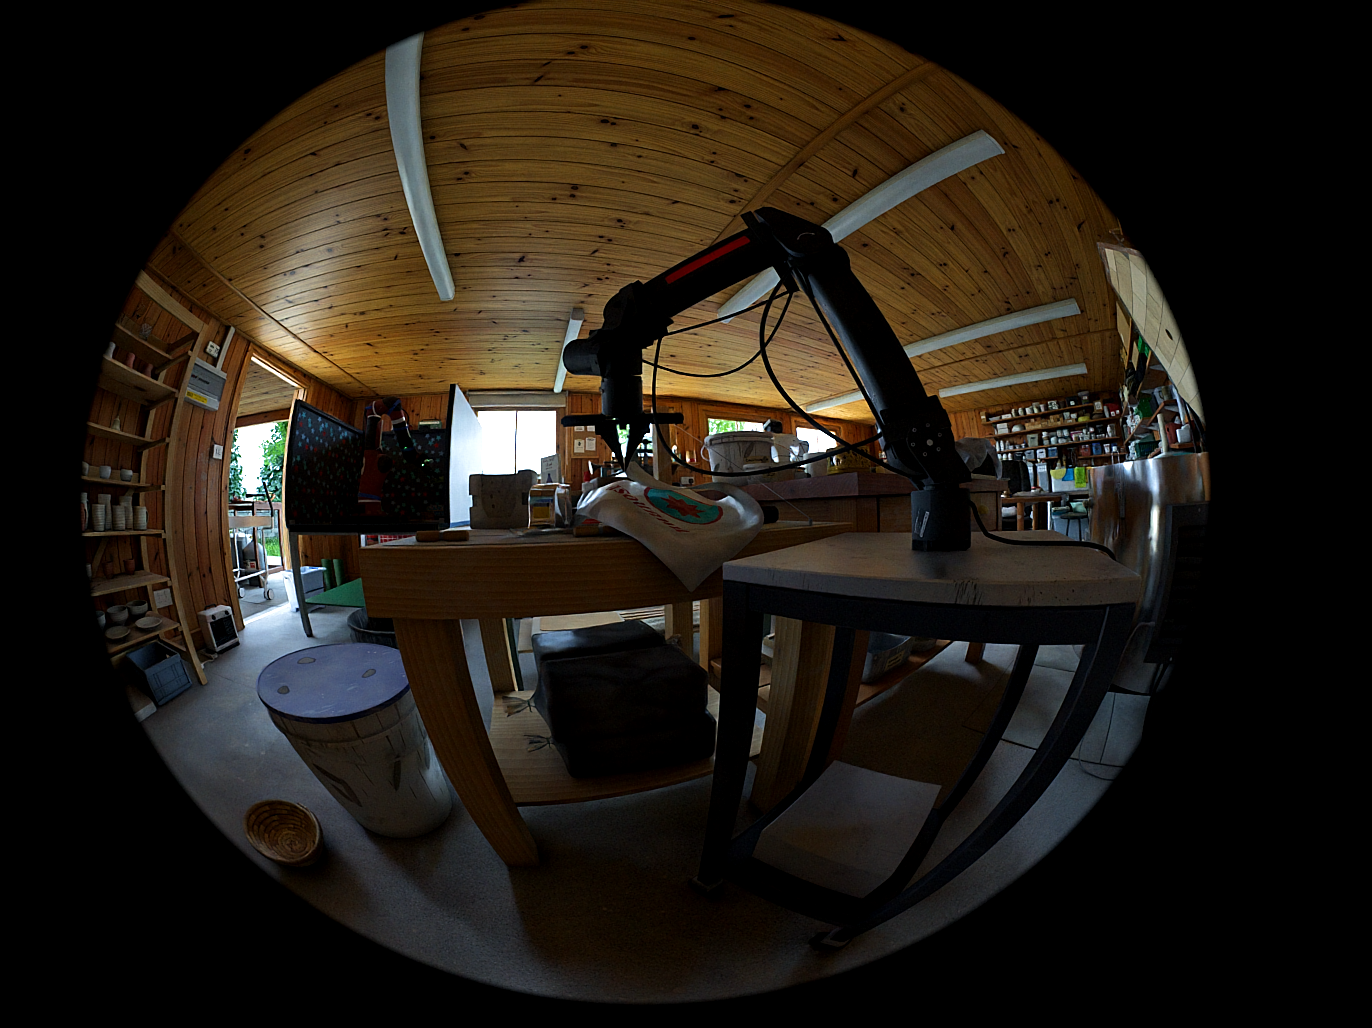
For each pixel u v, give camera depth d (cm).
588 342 43.0
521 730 64.3
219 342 67.4
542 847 37.3
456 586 32.1
